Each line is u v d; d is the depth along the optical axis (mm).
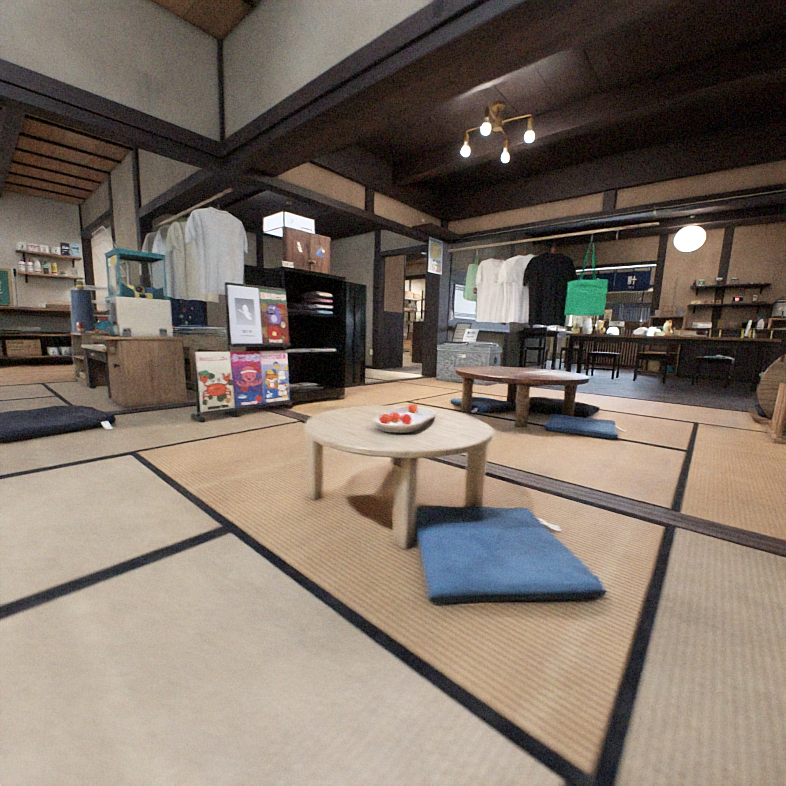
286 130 2190
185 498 1259
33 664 615
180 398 2880
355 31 1804
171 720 537
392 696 588
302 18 2039
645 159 3426
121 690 579
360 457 1734
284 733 526
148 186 3790
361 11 1767
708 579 898
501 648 686
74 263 5813
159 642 674
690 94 2362
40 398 2879
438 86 1855
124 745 500
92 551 941
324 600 798
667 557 988
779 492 1442
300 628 721
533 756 506
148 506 1193
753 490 1458
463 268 5348
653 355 5211
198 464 1580
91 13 2071
